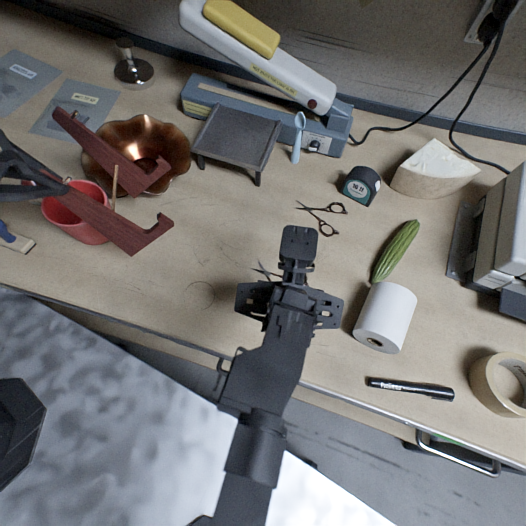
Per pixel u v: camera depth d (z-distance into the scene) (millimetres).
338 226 739
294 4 765
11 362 688
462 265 704
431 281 690
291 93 717
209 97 803
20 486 605
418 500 1294
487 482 1334
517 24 693
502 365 619
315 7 757
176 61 952
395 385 579
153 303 641
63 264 668
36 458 621
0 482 599
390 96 868
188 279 666
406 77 820
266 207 752
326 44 811
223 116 775
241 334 622
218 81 828
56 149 793
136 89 888
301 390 1238
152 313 632
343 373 600
